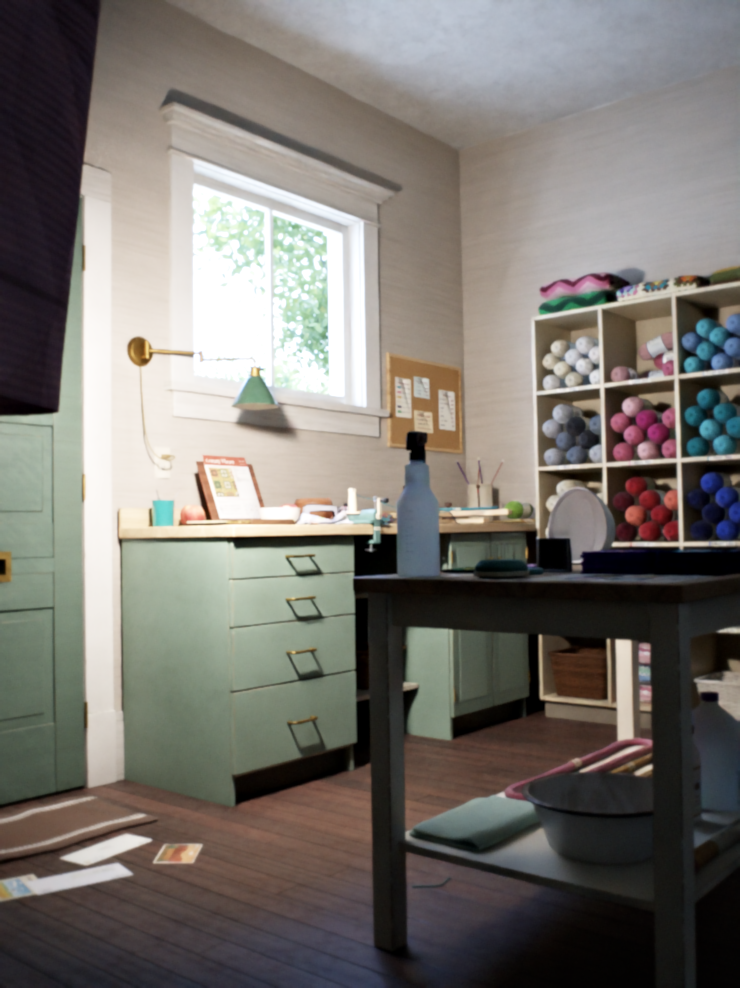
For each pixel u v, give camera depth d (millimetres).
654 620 1586
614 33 3926
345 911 2141
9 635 3033
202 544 3088
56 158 125
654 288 4036
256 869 2421
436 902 2184
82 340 3290
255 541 3079
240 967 1864
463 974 1819
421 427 4766
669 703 1566
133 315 3468
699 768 2043
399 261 4703
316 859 2490
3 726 3009
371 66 4194
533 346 4399
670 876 1557
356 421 4379
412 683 4002
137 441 3463
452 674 3895
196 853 2547
